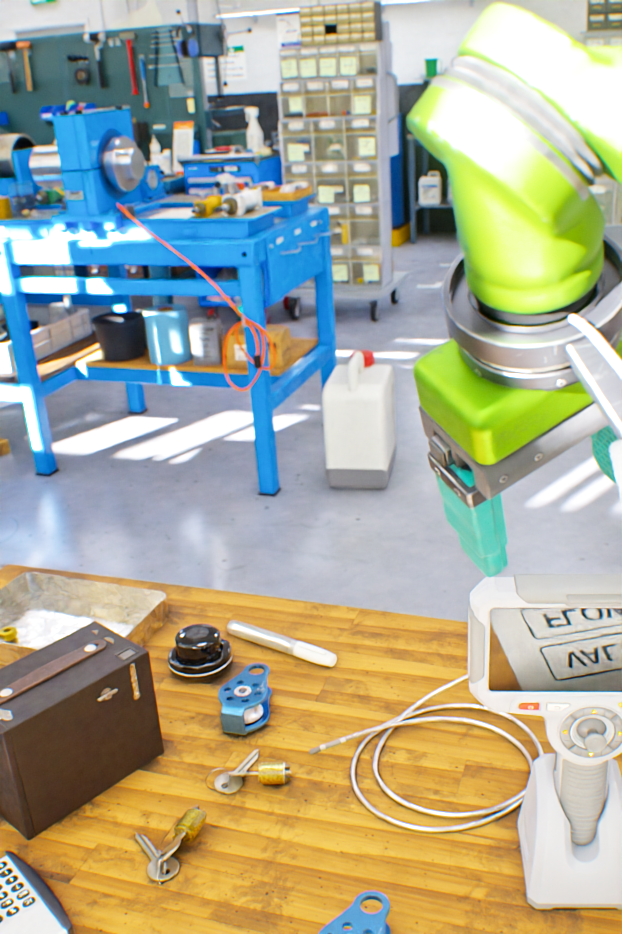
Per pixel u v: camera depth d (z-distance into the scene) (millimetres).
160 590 1137
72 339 4112
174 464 3780
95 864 743
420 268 7148
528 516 3160
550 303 329
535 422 368
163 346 3696
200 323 3631
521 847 724
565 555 2898
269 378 3299
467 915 676
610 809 672
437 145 296
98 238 3380
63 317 4087
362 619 1050
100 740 801
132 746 831
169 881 722
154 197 3770
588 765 657
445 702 905
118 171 3293
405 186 8529
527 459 384
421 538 3058
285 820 775
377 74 5394
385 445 3359
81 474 3740
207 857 743
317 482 3528
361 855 735
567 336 331
